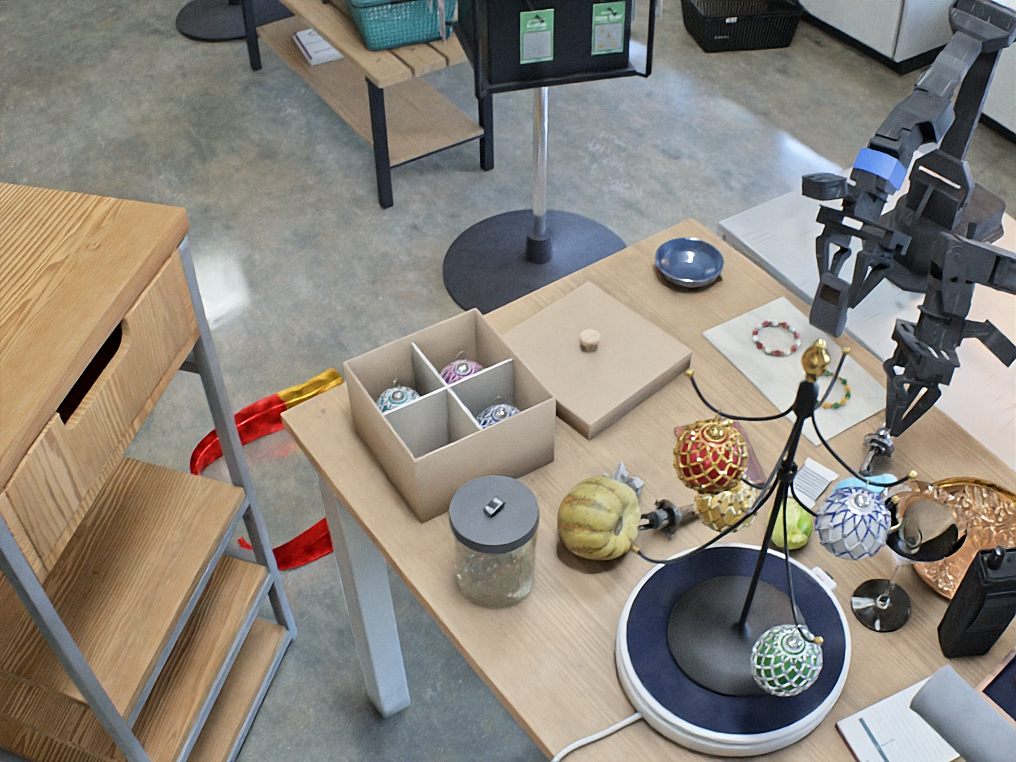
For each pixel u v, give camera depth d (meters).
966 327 1.122
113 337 1.395
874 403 1.381
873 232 1.704
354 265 2.787
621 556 1.225
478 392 1.313
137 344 1.277
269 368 2.527
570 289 1.549
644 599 1.132
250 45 3.458
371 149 3.165
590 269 1.580
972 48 1.361
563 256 2.743
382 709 1.865
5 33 3.905
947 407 1.441
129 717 1.401
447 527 1.258
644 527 1.229
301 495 2.260
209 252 2.840
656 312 1.513
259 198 3.006
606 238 2.809
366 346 2.574
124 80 3.539
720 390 1.406
